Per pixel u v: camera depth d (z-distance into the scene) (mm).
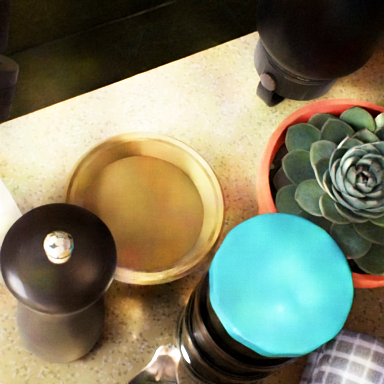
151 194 548
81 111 570
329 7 437
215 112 590
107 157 546
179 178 557
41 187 541
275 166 481
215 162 573
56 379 492
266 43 501
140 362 505
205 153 574
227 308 367
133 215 539
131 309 518
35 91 824
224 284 372
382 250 453
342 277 384
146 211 542
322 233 392
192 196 553
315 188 462
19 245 355
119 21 778
